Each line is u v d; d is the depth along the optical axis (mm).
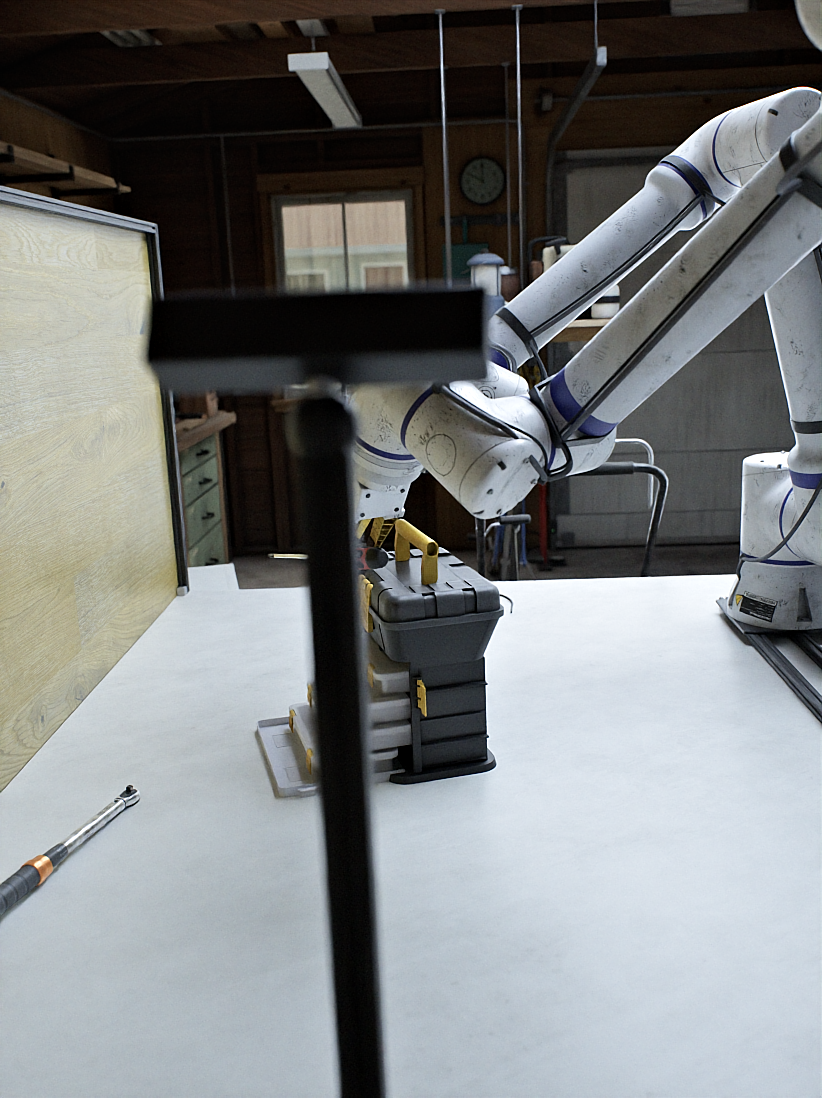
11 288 1488
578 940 1030
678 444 5879
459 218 5705
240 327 377
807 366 1590
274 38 4348
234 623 2100
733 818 1252
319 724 408
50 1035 926
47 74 4421
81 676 1715
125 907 1119
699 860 1164
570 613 2074
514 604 2149
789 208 928
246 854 1217
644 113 5555
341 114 4272
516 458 1070
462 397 1101
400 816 1291
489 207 5696
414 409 1119
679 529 5984
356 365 374
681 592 2184
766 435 5845
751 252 963
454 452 1086
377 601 1376
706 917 1058
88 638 1753
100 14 3536
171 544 2286
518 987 964
